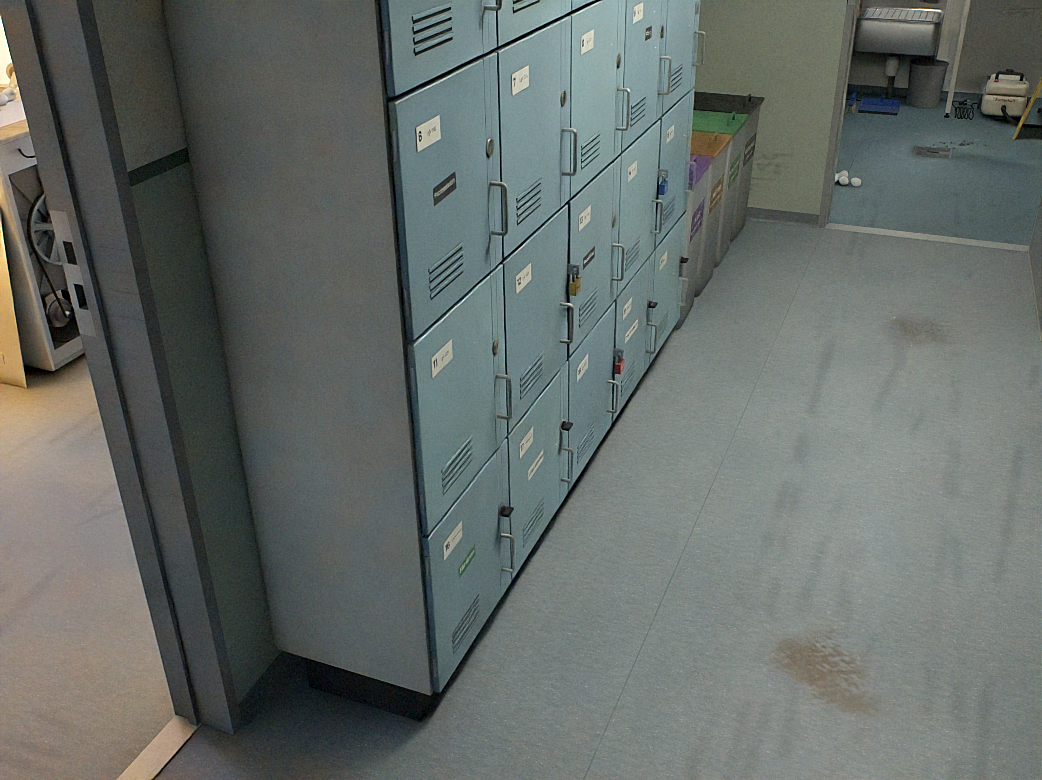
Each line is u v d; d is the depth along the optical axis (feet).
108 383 6.107
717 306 13.582
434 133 5.695
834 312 13.365
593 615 8.437
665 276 11.440
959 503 9.698
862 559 9.005
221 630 7.029
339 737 7.370
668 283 11.636
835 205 16.903
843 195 17.325
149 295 5.798
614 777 7.028
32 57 5.186
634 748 7.241
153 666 8.013
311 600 7.286
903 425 10.923
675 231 11.511
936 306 13.474
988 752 7.161
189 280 6.110
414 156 5.536
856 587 8.686
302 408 6.454
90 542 9.392
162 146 5.706
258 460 6.827
